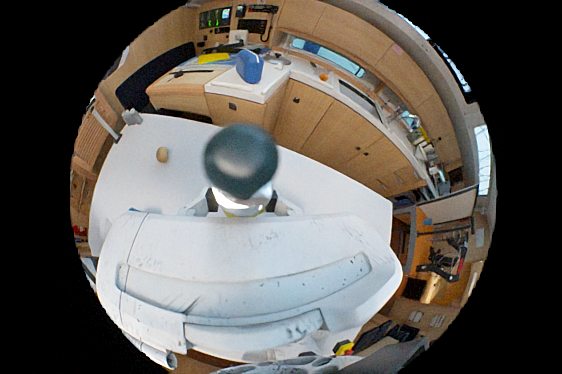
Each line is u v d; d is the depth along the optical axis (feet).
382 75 1.431
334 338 0.769
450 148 1.408
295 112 2.015
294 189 1.164
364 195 1.391
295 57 1.633
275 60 1.246
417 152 1.810
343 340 0.758
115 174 0.600
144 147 0.832
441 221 2.148
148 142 0.861
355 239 0.232
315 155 3.045
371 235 0.239
